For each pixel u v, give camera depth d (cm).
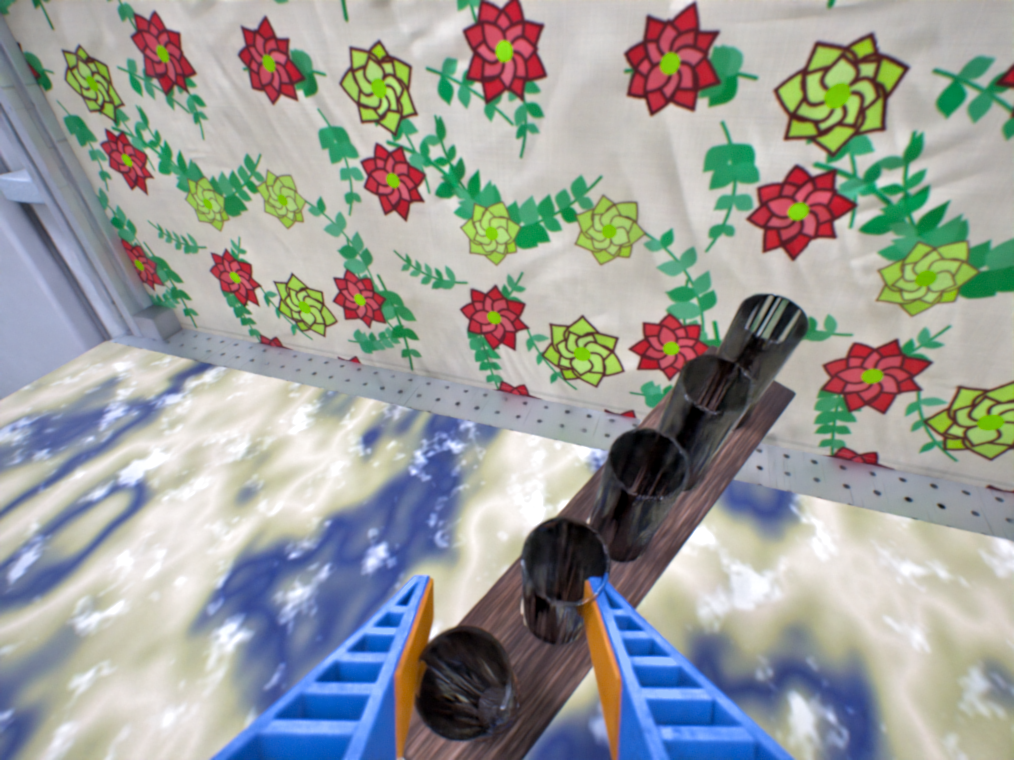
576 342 53.2
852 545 42.9
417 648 10.8
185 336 73.8
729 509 46.2
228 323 71.3
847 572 40.9
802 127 35.9
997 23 29.9
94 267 68.5
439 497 48.5
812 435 50.2
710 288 45.0
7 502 49.8
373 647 10.3
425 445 54.1
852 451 49.8
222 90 49.9
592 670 35.7
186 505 48.7
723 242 42.3
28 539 46.2
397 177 49.0
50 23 52.1
